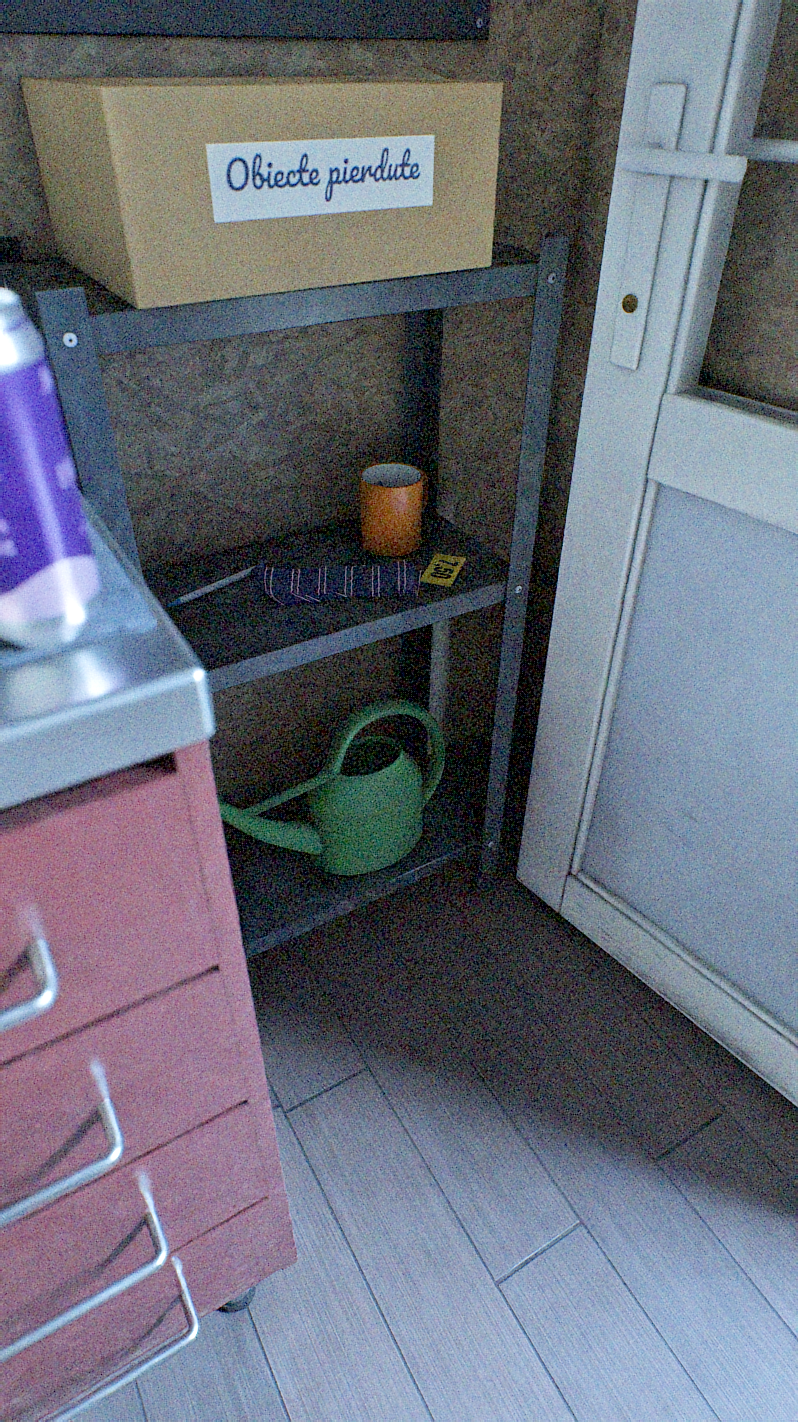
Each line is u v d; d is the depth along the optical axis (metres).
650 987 1.221
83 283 0.723
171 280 0.649
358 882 1.239
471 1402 0.856
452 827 1.328
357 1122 1.079
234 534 1.095
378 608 0.971
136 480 0.991
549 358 0.874
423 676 1.379
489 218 0.761
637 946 1.205
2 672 0.354
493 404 1.195
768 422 0.762
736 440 0.789
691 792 1.030
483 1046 1.163
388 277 0.740
